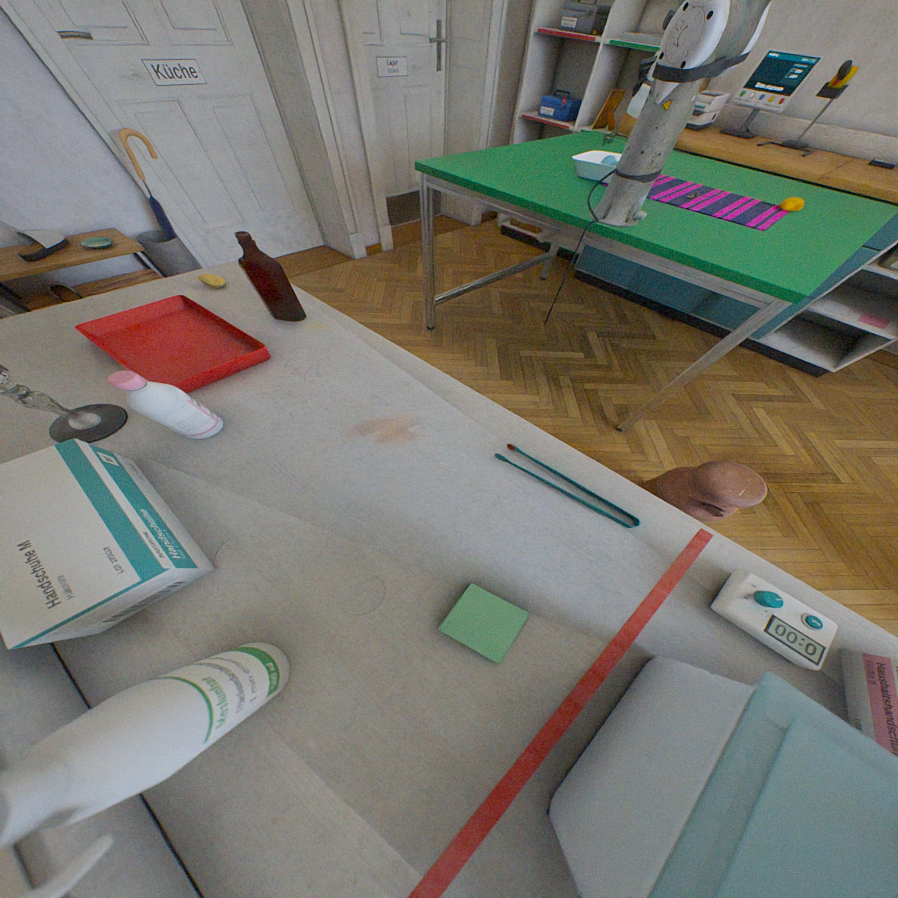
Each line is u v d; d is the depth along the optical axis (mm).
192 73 1465
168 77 1433
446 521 375
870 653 326
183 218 1599
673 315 2172
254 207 1995
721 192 1175
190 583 321
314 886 221
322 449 420
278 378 485
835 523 1380
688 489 1046
